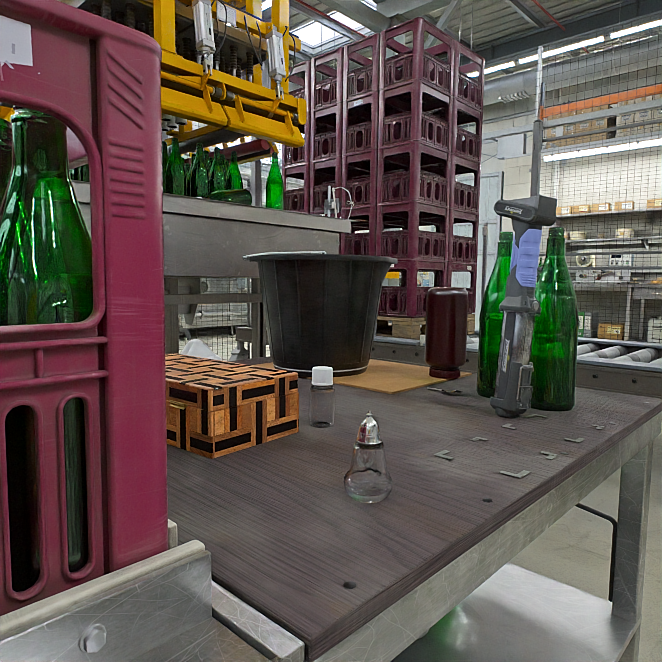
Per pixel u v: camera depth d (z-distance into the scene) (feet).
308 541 1.446
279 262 3.730
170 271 6.137
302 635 1.072
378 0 17.610
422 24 10.155
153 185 1.063
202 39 6.828
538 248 2.725
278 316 3.844
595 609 3.488
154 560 1.082
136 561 1.091
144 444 1.085
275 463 2.062
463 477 1.939
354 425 2.624
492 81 32.053
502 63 33.356
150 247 1.066
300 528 1.522
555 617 3.398
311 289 3.682
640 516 3.290
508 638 3.191
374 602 1.205
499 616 3.401
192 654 1.037
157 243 1.082
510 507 1.714
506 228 24.583
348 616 1.140
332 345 3.778
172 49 6.733
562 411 2.971
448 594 1.482
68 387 0.992
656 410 3.144
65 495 0.991
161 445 1.122
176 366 2.600
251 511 1.630
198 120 7.060
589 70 28.362
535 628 3.287
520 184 24.016
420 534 1.495
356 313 3.800
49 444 0.974
